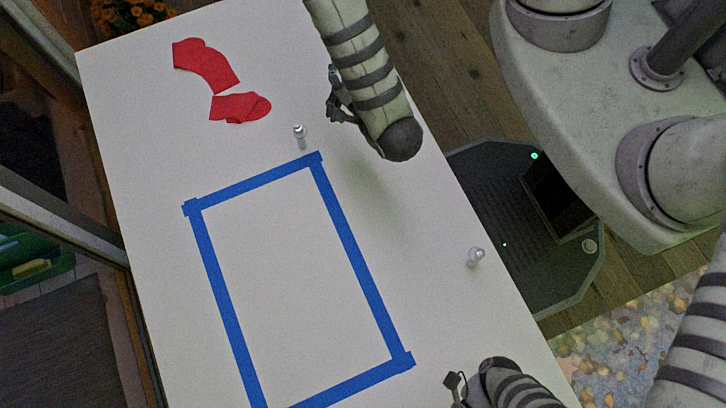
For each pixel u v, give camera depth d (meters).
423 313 0.983
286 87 1.180
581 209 1.305
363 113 0.707
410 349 0.959
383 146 0.733
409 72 2.039
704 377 0.424
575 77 0.782
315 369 0.949
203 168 1.107
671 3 0.807
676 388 0.438
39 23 1.542
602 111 0.759
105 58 1.222
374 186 1.084
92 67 1.213
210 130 1.142
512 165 1.594
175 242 1.046
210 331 0.979
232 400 0.932
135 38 1.242
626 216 0.713
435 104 1.982
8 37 1.577
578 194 0.781
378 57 0.659
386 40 2.100
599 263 1.476
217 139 1.133
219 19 1.258
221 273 1.020
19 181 1.091
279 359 0.957
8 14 1.333
